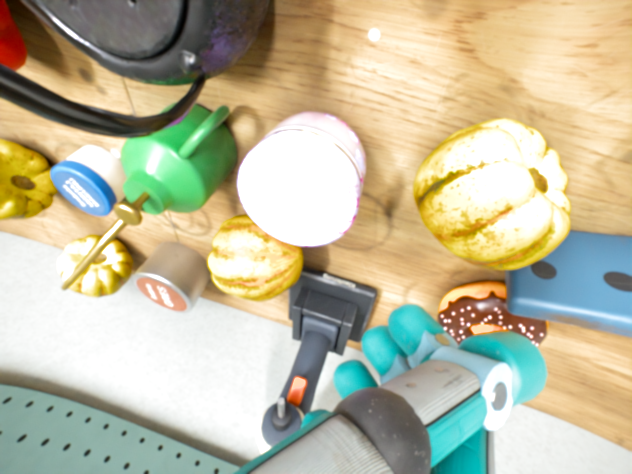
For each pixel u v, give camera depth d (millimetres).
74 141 402
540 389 99
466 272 355
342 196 235
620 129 223
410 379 85
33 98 128
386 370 151
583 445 497
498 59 214
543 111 227
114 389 496
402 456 65
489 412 86
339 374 161
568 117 225
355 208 249
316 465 60
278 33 245
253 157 238
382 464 63
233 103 298
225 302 580
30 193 422
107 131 145
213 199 398
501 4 196
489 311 328
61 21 198
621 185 247
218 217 420
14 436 443
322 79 259
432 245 344
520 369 93
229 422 479
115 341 540
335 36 235
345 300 433
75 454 429
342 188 233
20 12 304
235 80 282
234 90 289
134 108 337
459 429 78
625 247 261
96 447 432
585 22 194
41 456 430
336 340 481
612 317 228
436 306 411
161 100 320
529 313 246
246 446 462
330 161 230
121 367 516
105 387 496
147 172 274
